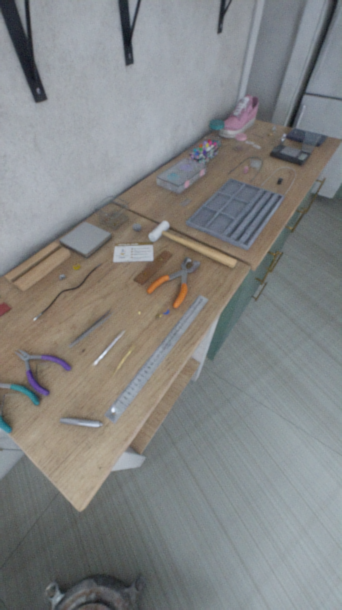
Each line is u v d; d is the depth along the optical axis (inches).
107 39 21.11
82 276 22.54
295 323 58.81
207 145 34.57
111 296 21.23
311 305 61.86
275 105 74.08
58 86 19.67
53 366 17.61
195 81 32.79
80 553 36.27
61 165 22.88
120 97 24.62
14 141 18.94
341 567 35.63
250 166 34.44
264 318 59.61
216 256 23.10
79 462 14.27
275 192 30.67
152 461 42.68
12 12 15.50
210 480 41.14
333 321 59.15
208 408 47.74
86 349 18.38
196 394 49.27
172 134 34.02
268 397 48.92
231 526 37.89
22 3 15.80
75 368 17.53
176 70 29.11
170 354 18.17
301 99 79.38
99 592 32.50
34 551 36.45
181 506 39.21
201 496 39.93
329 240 76.06
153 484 40.82
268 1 67.37
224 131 38.58
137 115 27.42
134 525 37.93
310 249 73.72
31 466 42.28
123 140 27.46
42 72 18.40
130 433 15.15
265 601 33.76
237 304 31.32
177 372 17.49
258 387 50.06
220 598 33.87
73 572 35.23
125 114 26.04
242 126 39.26
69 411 15.87
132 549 36.46
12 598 33.93
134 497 39.85
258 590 34.30
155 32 24.55
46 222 24.46
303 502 39.59
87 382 16.96
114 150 27.09
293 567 35.55
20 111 18.38
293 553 36.34
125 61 23.25
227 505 39.30
